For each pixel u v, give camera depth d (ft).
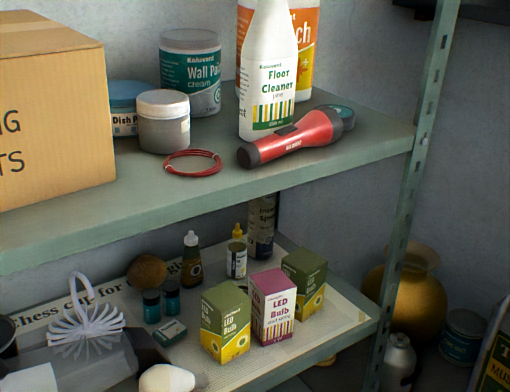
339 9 3.859
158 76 3.258
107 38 2.985
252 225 3.715
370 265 5.523
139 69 3.169
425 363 4.954
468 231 5.012
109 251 3.587
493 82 4.452
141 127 2.398
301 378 4.753
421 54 4.587
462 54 4.621
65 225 1.868
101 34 2.957
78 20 2.859
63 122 1.938
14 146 1.863
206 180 2.204
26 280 3.324
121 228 1.938
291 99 2.568
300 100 3.124
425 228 5.428
